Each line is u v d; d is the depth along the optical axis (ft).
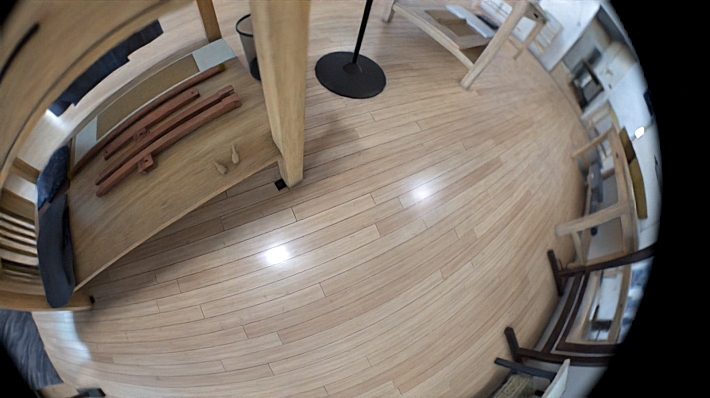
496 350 1.808
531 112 3.682
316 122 2.915
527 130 3.375
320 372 1.835
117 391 1.192
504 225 2.539
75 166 1.521
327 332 2.025
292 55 0.876
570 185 3.007
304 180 2.618
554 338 1.090
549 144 3.369
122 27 0.348
